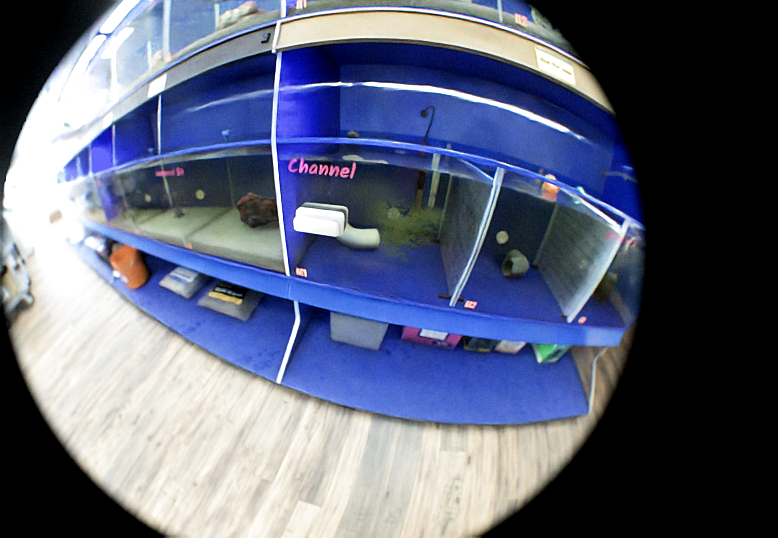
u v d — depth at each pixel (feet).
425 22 0.658
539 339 1.235
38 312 2.126
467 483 0.961
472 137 1.921
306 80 1.352
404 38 0.721
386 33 0.749
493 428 1.346
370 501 1.019
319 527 0.831
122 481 0.747
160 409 1.581
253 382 2.038
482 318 1.409
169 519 0.626
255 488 1.108
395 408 1.652
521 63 0.542
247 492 1.064
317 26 0.832
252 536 0.702
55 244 4.924
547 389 1.358
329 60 1.649
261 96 2.433
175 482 0.975
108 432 1.125
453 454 1.251
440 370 1.927
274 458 1.375
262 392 1.948
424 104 1.932
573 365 1.436
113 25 1.196
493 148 1.878
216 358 2.249
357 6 0.727
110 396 1.497
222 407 1.754
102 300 2.818
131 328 2.433
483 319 1.406
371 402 1.728
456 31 0.622
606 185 1.211
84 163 3.871
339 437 1.564
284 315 2.675
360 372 2.010
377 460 1.345
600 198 1.361
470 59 1.117
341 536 0.751
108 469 0.779
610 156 1.025
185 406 1.684
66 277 3.259
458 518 0.691
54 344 1.735
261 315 2.666
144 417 1.445
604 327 0.912
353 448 1.465
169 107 2.875
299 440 1.539
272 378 1.954
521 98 1.408
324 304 1.798
